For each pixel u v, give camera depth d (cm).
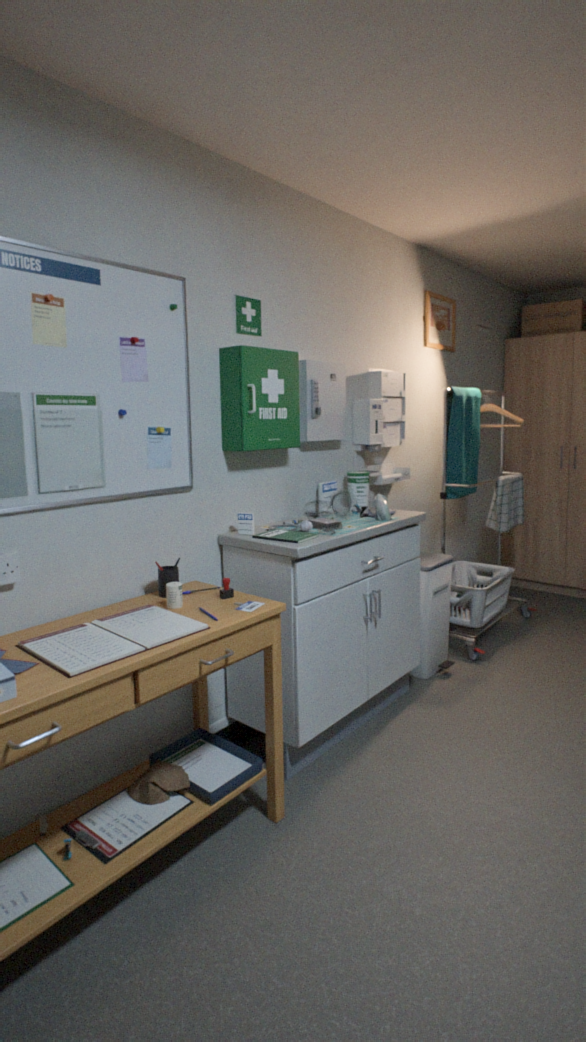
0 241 159.4
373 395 304.9
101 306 183.8
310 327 266.4
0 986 140.4
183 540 216.7
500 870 173.6
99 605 191.1
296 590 207.3
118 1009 134.4
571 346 415.7
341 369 274.0
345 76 170.3
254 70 166.6
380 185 250.2
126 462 194.3
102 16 143.4
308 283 263.4
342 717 234.1
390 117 193.9
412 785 214.5
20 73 161.8
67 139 173.3
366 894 165.7
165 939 152.4
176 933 154.1
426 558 307.6
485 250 350.6
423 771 222.9
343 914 159.1
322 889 167.7
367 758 232.1
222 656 165.5
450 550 396.7
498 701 276.7
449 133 205.5
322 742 234.9
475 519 426.5
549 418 430.2
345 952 147.8
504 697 280.6
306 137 206.6
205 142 209.0
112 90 175.4
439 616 305.8
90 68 164.3
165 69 165.4
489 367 429.3
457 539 404.3
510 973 141.5
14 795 173.1
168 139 200.8
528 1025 129.3
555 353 423.1
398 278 323.0
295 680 211.1
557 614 396.5
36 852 159.3
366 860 178.5
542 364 429.7
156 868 176.7
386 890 167.0
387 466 325.6
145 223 195.8
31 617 173.7
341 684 232.1
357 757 232.9
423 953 147.1
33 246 165.7
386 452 324.4
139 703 148.8
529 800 205.0
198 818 173.3
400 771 223.2
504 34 152.8
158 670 152.5
